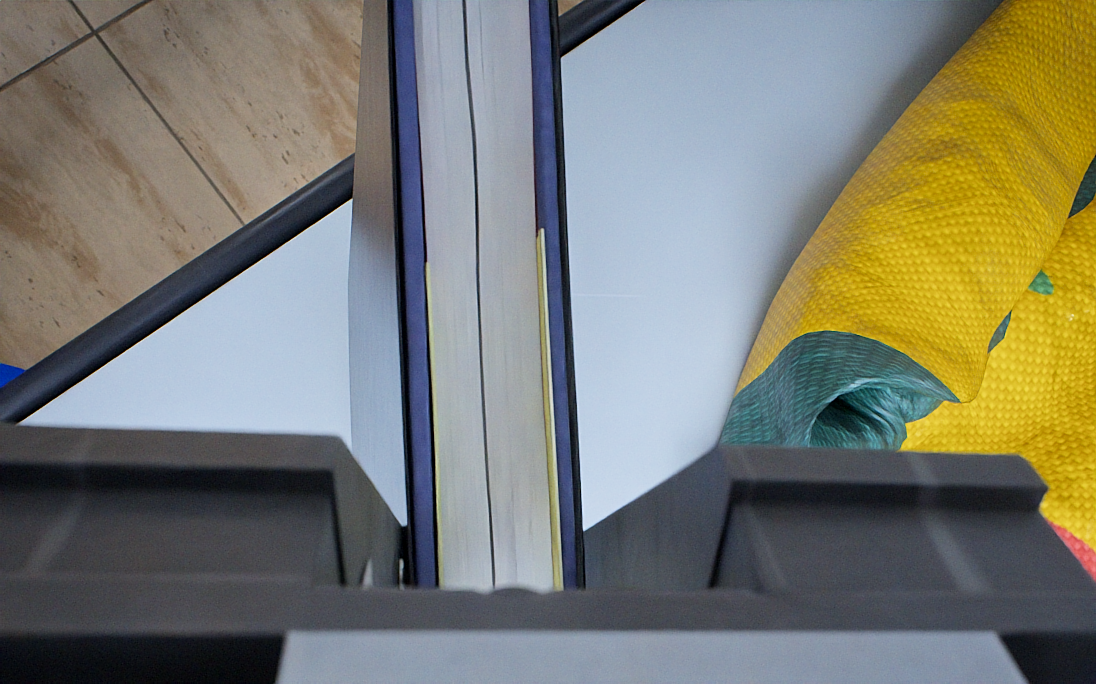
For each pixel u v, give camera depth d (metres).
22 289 0.964
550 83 0.137
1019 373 0.364
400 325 0.133
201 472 0.063
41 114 0.958
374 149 0.166
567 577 0.142
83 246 0.976
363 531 0.084
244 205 1.016
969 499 0.072
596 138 0.375
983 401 0.362
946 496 0.071
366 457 0.242
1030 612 0.057
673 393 0.390
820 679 0.051
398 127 0.133
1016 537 0.070
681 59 0.382
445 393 0.140
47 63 0.957
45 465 0.062
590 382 0.380
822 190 0.403
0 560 0.057
